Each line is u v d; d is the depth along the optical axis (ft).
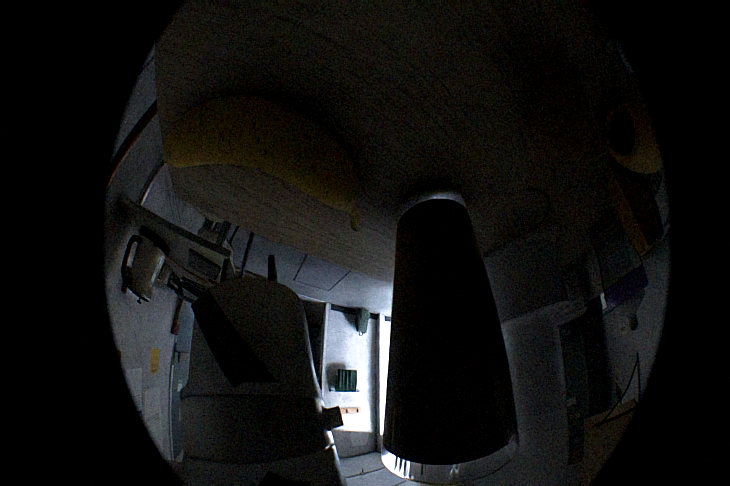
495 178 0.448
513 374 0.587
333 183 0.337
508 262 0.665
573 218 0.552
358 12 0.197
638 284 0.309
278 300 0.294
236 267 7.729
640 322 0.749
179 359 2.689
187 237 1.415
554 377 0.460
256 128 0.237
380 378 11.072
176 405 2.345
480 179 0.455
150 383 1.350
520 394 0.525
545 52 0.196
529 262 0.607
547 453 0.340
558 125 0.195
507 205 0.524
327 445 0.195
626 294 0.357
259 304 0.263
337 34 0.221
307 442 0.167
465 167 0.429
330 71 0.267
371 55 0.252
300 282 8.870
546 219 0.567
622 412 0.683
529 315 0.583
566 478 2.086
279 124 0.253
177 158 0.225
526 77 0.245
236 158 0.254
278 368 0.222
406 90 0.300
